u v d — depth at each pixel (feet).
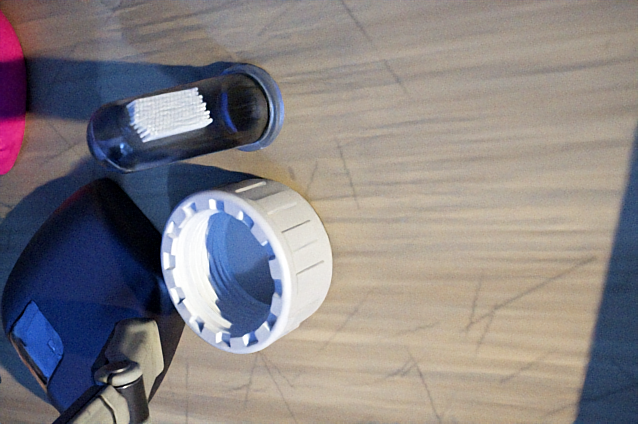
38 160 1.000
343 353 0.812
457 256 0.721
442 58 0.688
